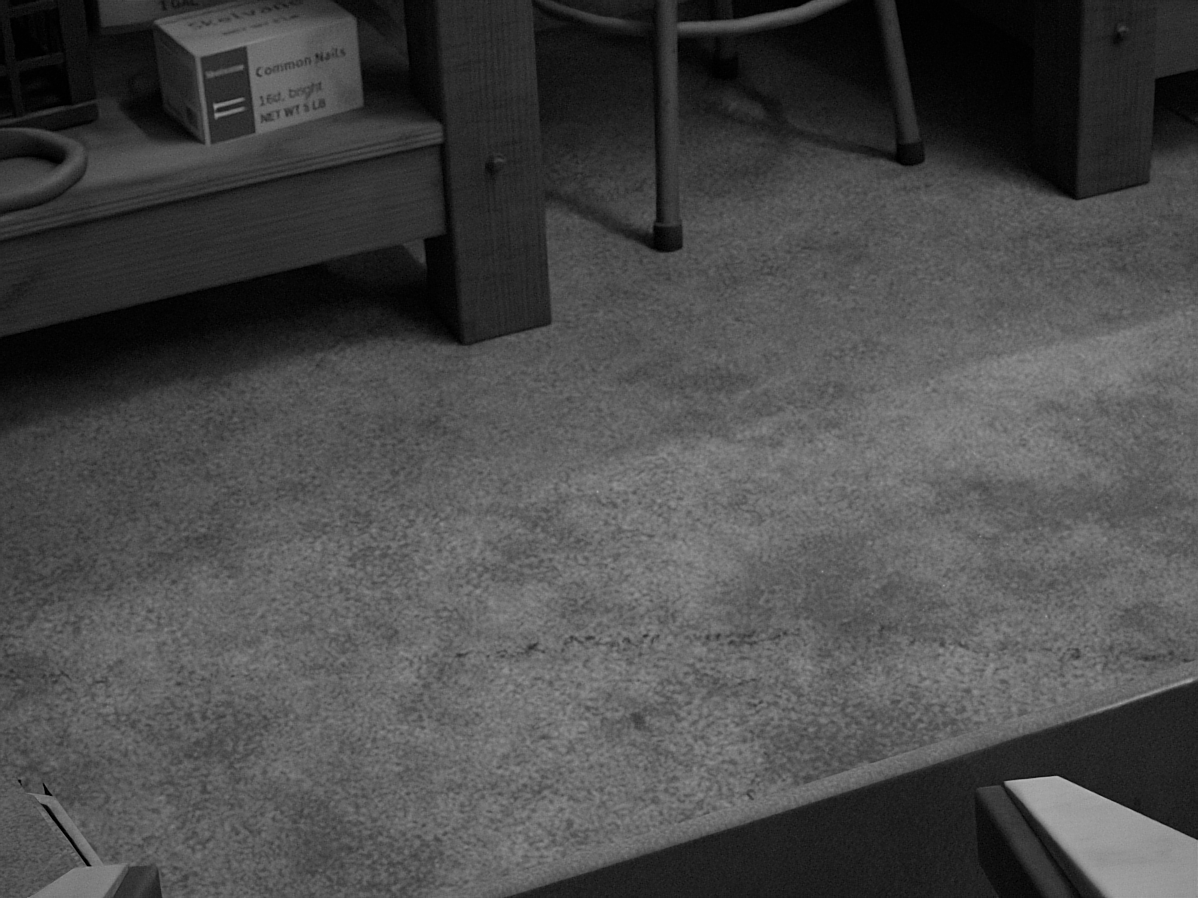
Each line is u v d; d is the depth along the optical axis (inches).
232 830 71.27
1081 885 5.64
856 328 94.30
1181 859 5.62
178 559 83.25
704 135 109.56
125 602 81.25
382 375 93.01
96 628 80.08
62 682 77.68
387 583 81.49
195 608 80.78
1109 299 95.33
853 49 117.00
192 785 73.09
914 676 75.90
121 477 87.82
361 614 80.07
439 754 73.82
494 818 71.23
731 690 75.77
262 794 72.60
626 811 71.22
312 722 75.41
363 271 100.17
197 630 79.74
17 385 93.77
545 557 82.32
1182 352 91.66
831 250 99.77
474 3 88.60
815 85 113.63
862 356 92.49
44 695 77.14
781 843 14.47
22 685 77.63
